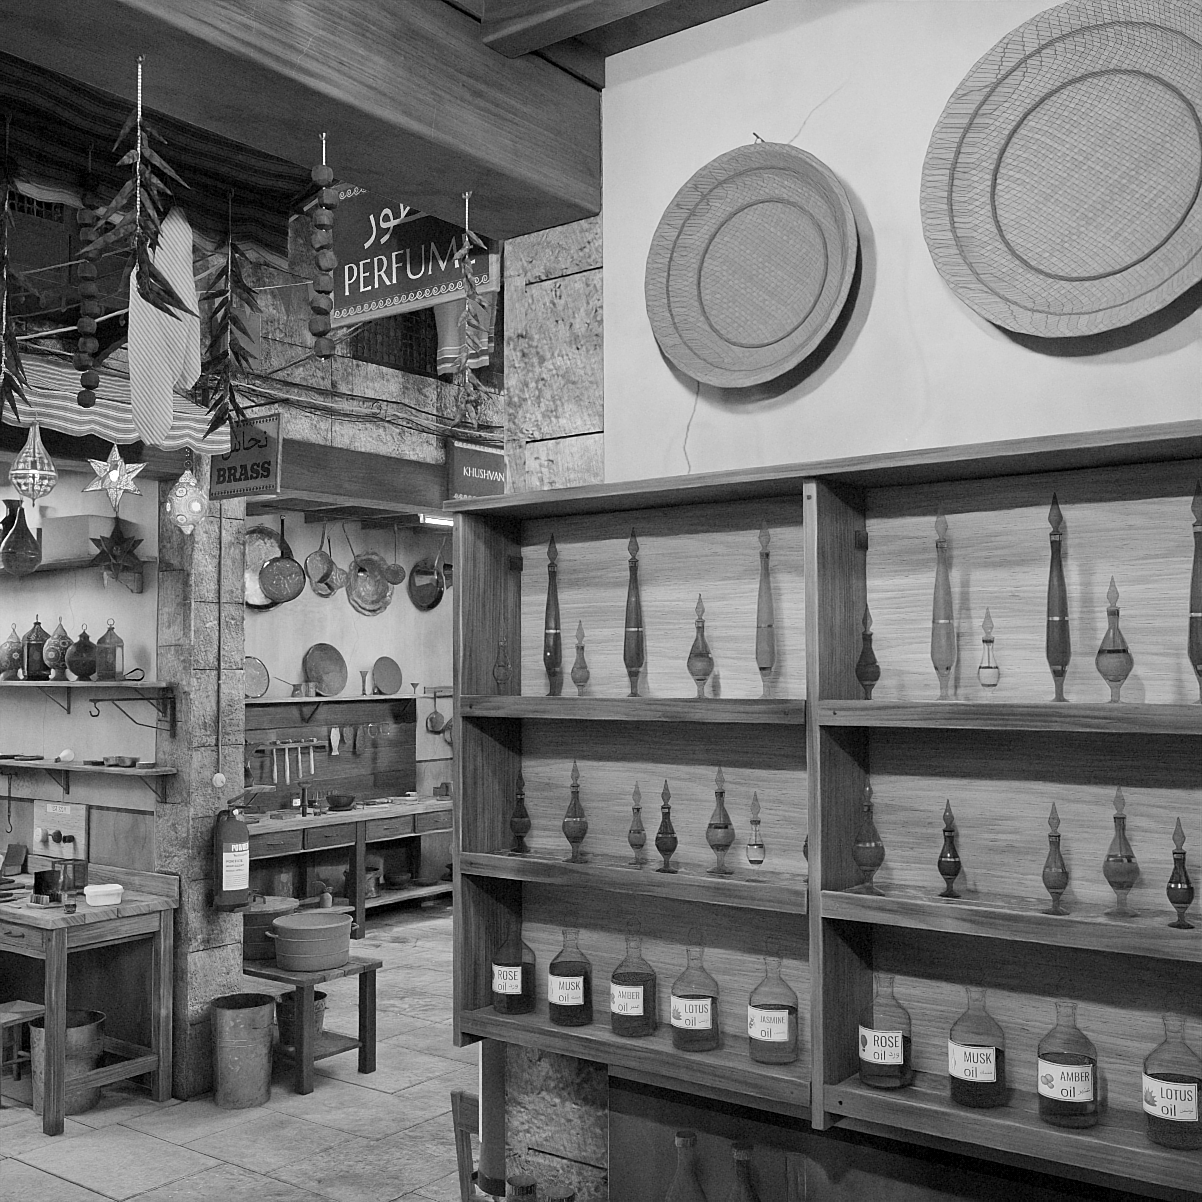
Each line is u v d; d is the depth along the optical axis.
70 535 6.038
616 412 2.424
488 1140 2.645
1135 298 1.827
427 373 7.092
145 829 5.911
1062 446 1.736
